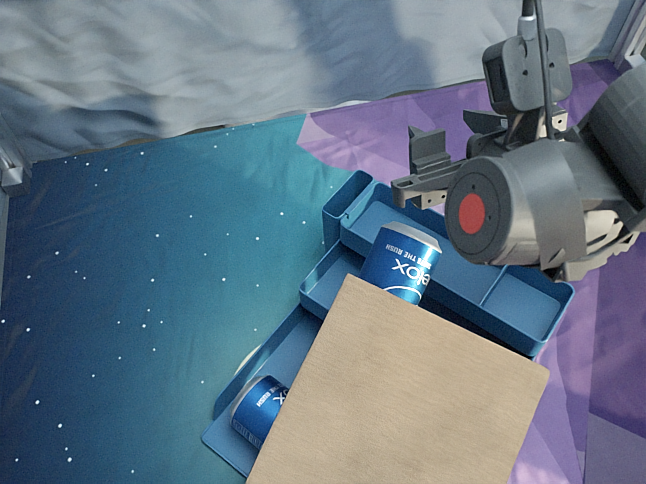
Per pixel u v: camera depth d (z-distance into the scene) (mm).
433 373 531
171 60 752
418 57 846
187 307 694
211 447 596
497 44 368
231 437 602
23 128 779
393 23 782
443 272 619
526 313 590
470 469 524
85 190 798
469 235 339
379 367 524
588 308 682
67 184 805
